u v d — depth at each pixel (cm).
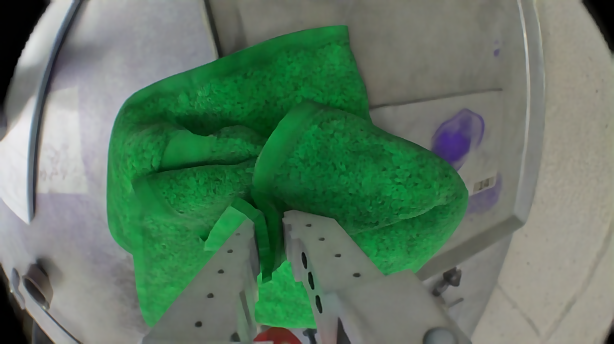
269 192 10.5
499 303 33.9
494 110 16.9
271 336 20.4
